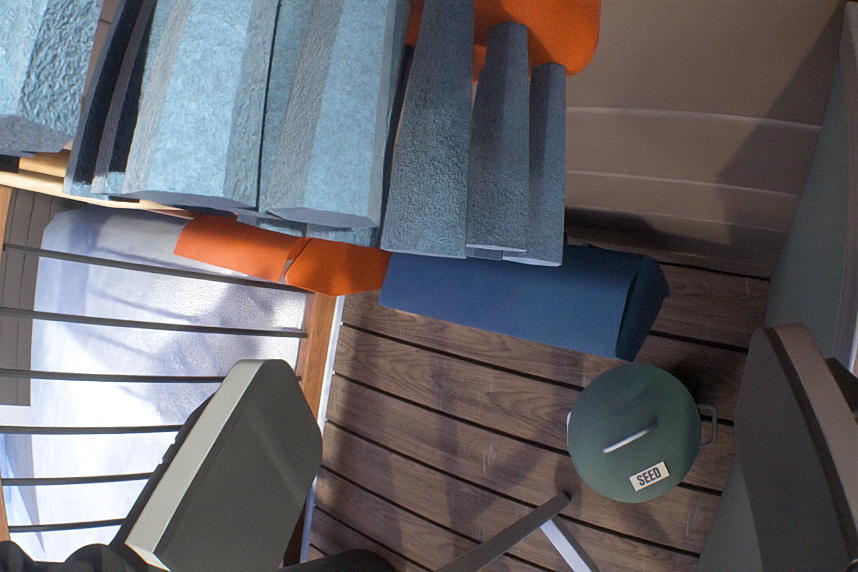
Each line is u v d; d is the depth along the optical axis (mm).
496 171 86
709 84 223
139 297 1450
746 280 869
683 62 210
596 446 759
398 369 1331
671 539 880
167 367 1313
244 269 766
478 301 645
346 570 1168
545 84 102
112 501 1540
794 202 361
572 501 1022
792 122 230
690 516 866
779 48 165
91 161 58
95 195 59
